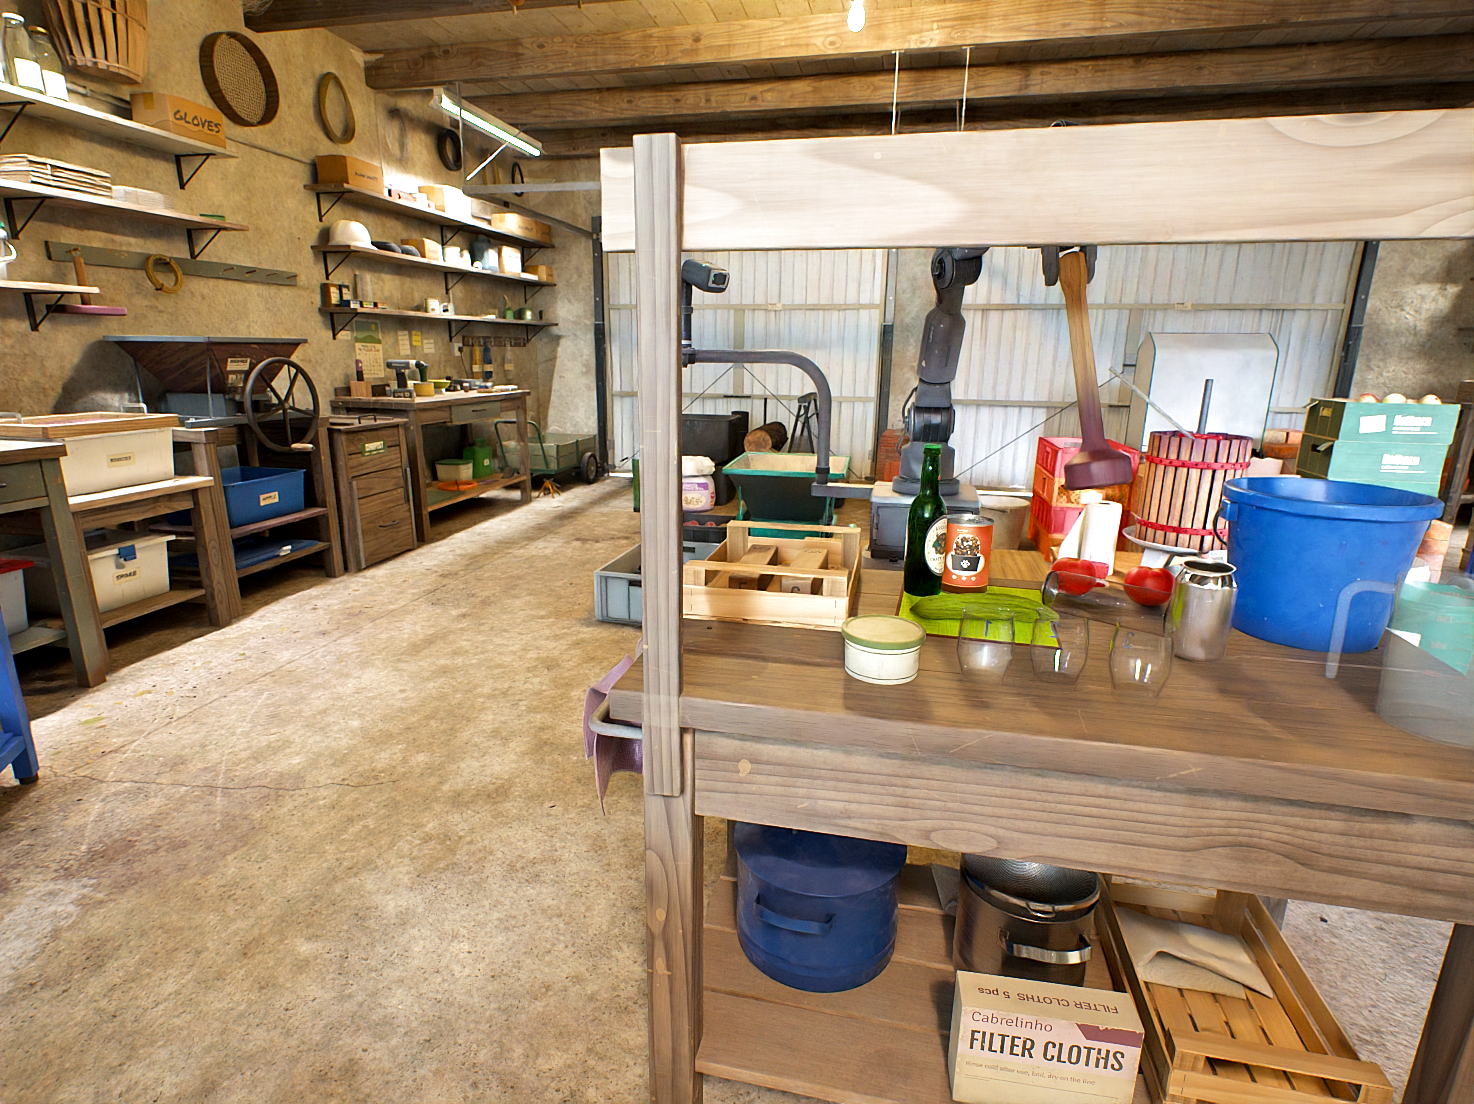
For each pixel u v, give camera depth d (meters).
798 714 0.795
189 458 3.557
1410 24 3.955
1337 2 3.450
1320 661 0.935
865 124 5.541
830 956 1.064
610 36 4.150
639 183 0.697
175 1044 1.265
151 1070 1.219
